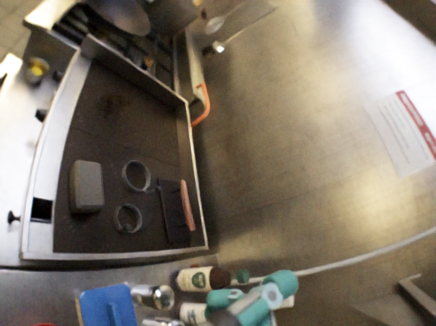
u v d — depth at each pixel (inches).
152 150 23.53
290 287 4.16
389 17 16.76
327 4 22.99
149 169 21.95
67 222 11.85
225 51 32.99
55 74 16.84
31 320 6.69
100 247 13.46
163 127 27.14
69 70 15.42
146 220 18.85
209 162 27.99
